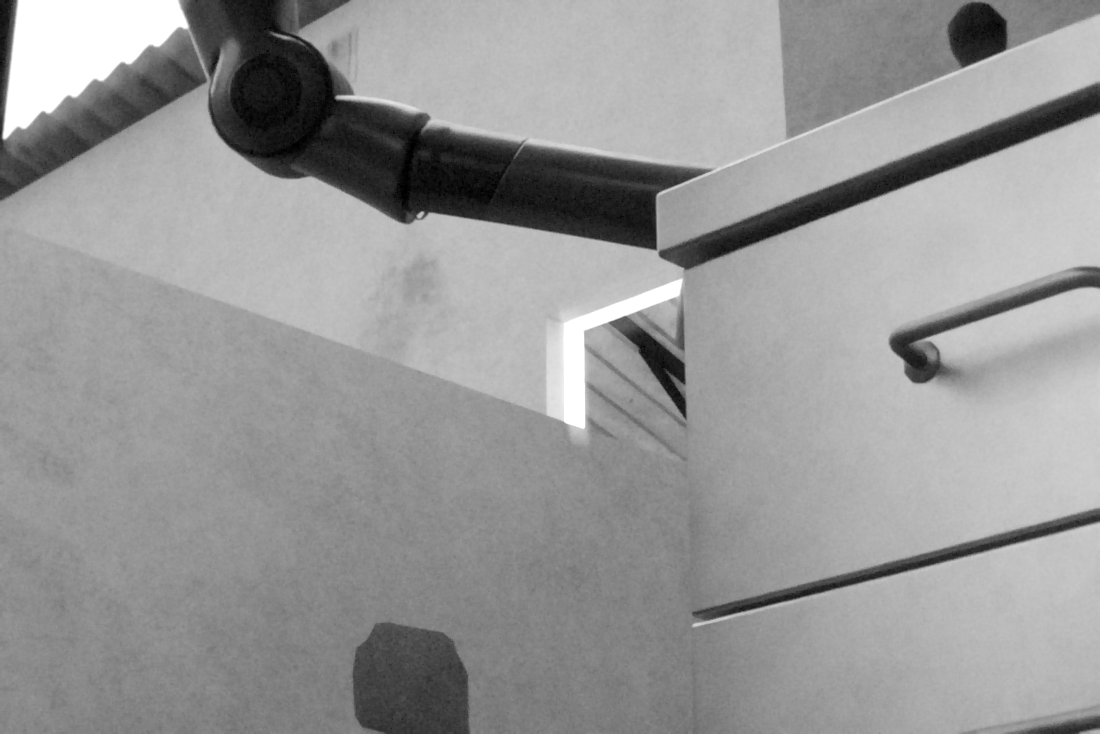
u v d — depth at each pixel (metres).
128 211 8.110
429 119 1.571
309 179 7.333
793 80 2.003
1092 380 1.015
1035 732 0.942
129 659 3.340
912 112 1.121
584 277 6.257
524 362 6.345
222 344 3.636
